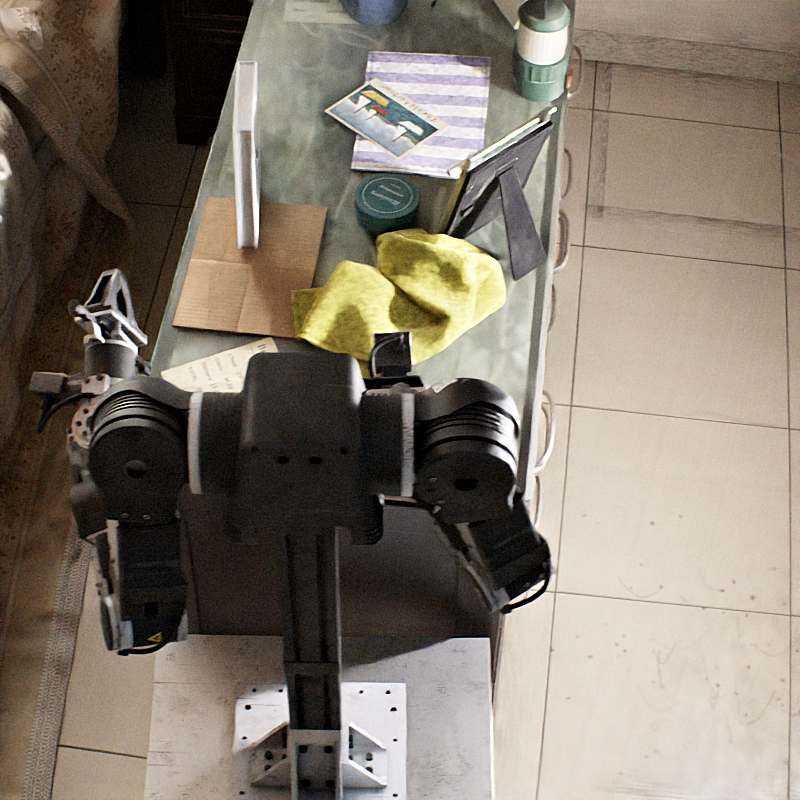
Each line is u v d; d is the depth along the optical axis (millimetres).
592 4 3696
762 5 3634
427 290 2290
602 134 3658
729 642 2899
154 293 3364
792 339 3316
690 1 3653
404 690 2292
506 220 2294
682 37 3734
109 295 1922
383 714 2269
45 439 3134
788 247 3466
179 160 3590
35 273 3037
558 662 2873
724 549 3016
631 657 2880
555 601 2949
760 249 3461
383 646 2345
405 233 2333
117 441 1623
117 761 2744
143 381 1672
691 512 3064
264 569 2344
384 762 2217
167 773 2219
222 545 2311
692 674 2861
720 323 3338
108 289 1930
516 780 2738
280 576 1809
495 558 1757
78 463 1889
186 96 3521
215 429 1632
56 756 2746
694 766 2754
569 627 2915
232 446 1633
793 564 2997
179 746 2244
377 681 2311
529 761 2760
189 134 3594
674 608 2940
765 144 3652
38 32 2973
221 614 2451
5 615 2904
